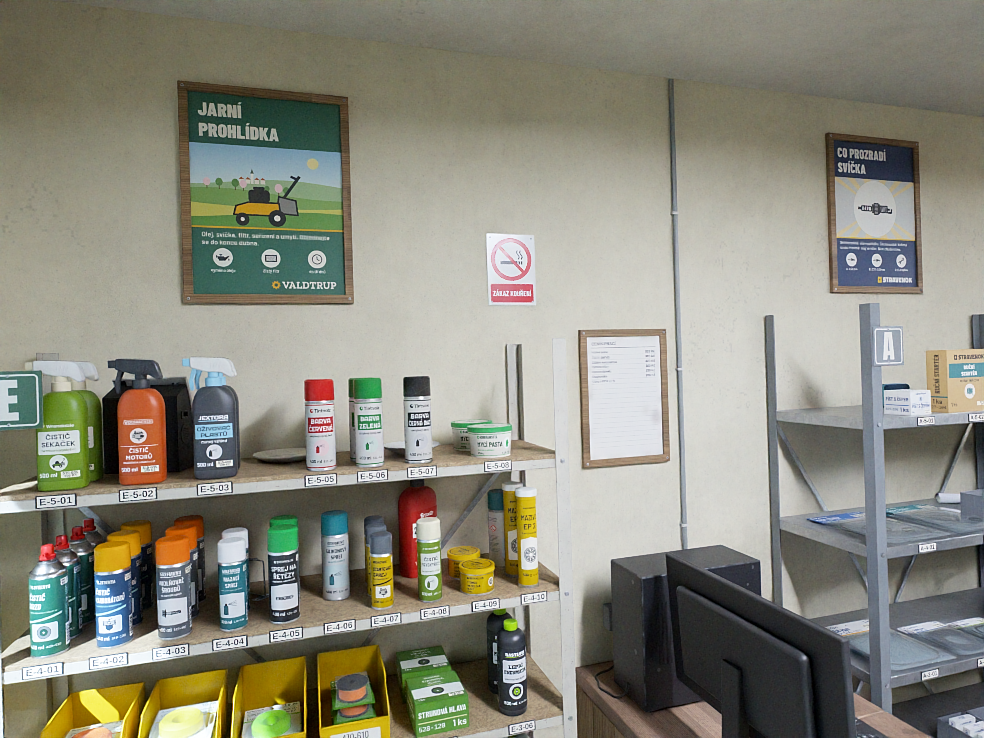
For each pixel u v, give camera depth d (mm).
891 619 2098
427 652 1663
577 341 1896
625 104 1953
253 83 1628
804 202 2156
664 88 1995
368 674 1598
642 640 1604
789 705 1166
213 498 1590
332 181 1676
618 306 1939
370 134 1717
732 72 1977
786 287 2130
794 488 2132
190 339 1578
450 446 1705
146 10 1547
